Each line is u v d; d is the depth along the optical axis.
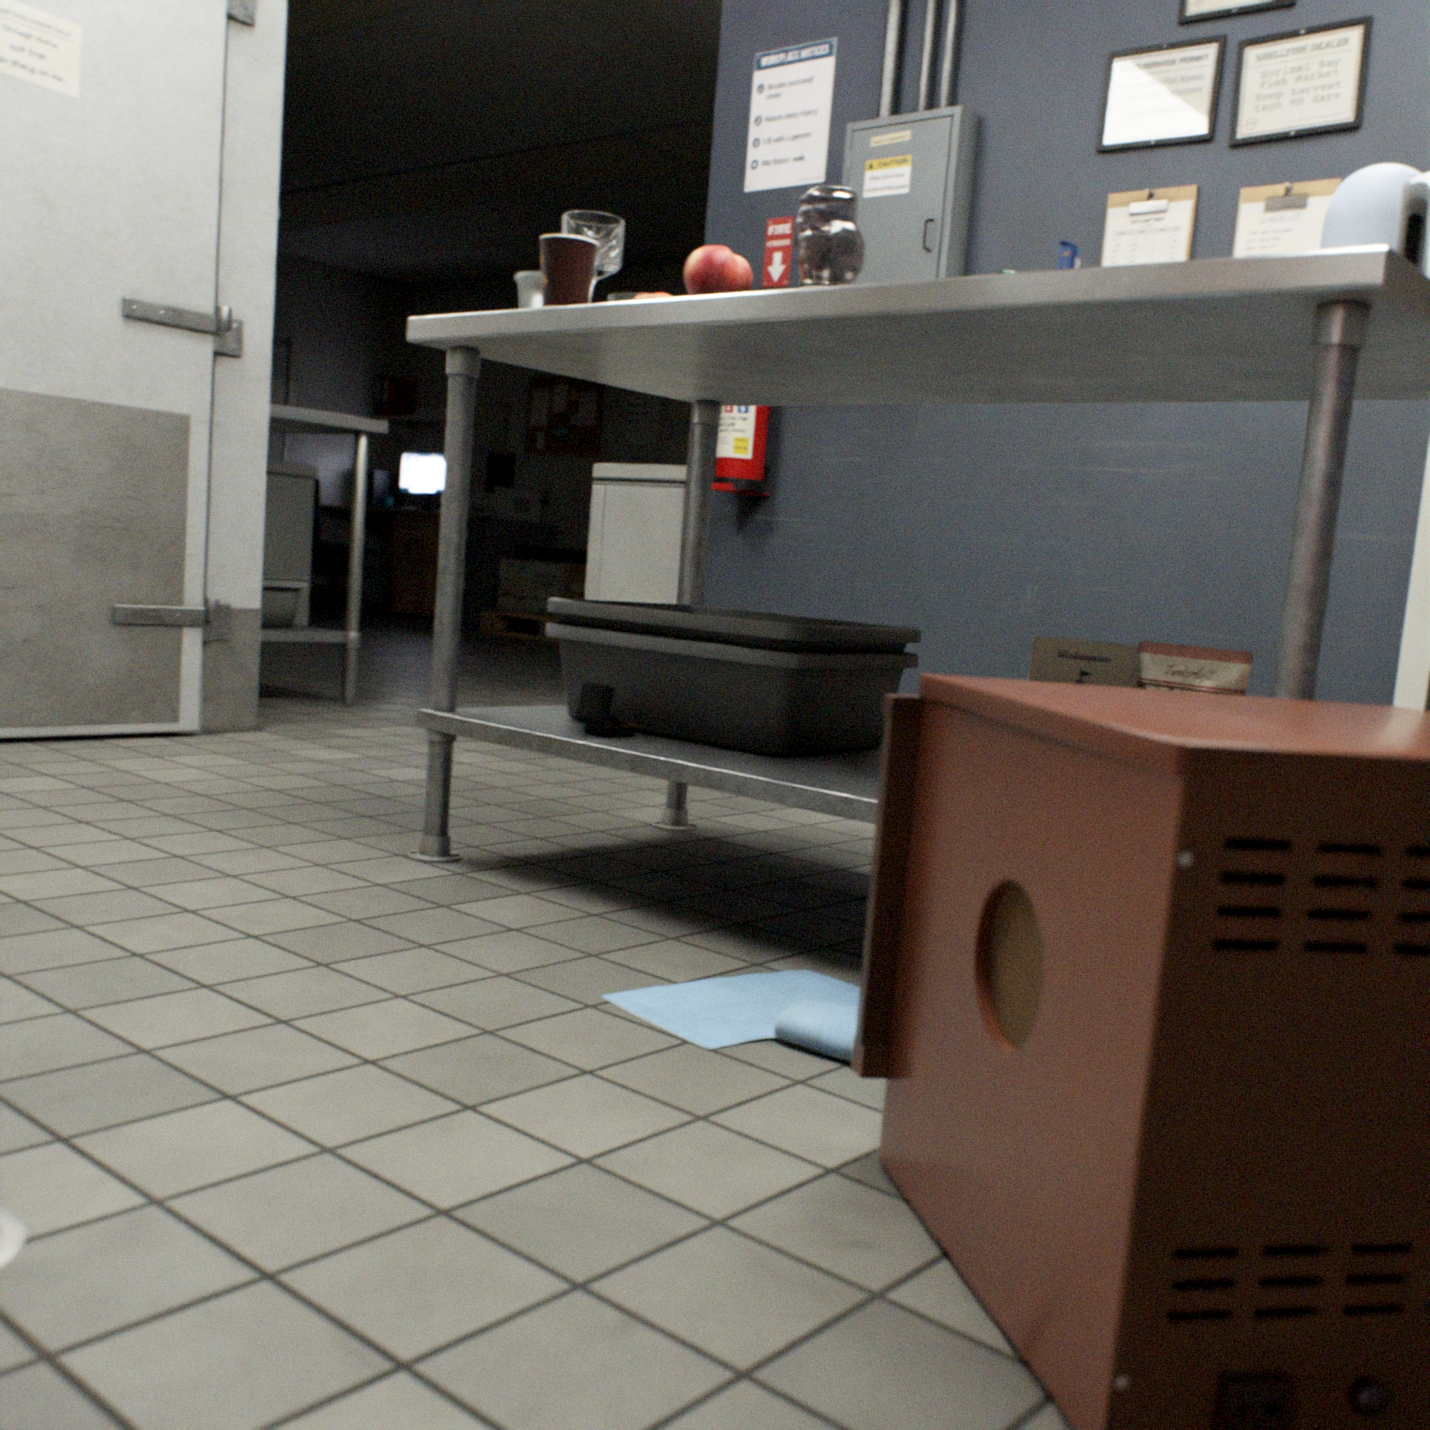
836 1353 0.979
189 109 3.329
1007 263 3.819
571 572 8.535
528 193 7.802
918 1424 0.905
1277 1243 0.872
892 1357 0.980
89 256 3.202
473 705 4.787
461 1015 1.619
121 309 3.273
